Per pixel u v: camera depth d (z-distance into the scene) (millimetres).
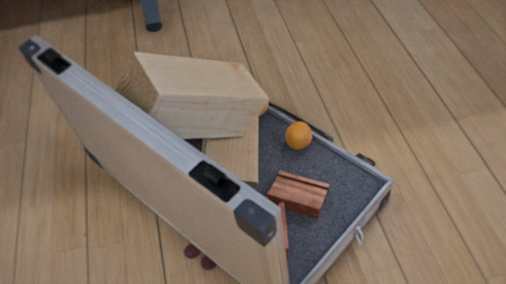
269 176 857
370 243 822
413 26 1220
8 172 945
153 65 648
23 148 985
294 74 1110
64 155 970
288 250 722
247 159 769
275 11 1276
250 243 521
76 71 614
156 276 793
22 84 1117
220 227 564
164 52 1176
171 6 1306
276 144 905
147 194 742
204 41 1200
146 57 653
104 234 848
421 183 901
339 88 1075
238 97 708
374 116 1017
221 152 767
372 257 805
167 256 817
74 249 829
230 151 772
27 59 665
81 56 1177
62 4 1334
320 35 1203
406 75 1098
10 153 977
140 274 796
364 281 777
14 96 1090
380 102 1044
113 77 1122
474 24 1222
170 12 1287
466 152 946
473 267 786
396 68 1115
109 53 1181
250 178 745
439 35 1194
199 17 1268
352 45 1174
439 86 1072
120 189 911
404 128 992
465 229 833
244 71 777
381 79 1091
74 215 875
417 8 1272
